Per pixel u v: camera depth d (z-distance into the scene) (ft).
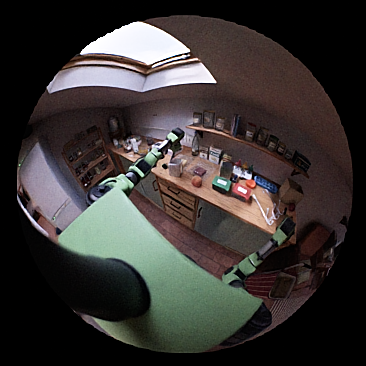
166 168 3.316
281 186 2.448
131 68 1.471
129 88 2.029
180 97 2.892
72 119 2.586
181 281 0.247
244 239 2.819
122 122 5.684
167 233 4.648
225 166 2.728
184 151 4.151
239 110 2.220
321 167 1.130
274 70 0.336
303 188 1.961
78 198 4.190
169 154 3.912
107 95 2.188
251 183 2.699
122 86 1.808
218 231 3.298
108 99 2.692
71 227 0.320
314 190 1.594
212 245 4.191
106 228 0.365
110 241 0.326
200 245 4.225
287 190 2.011
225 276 0.993
